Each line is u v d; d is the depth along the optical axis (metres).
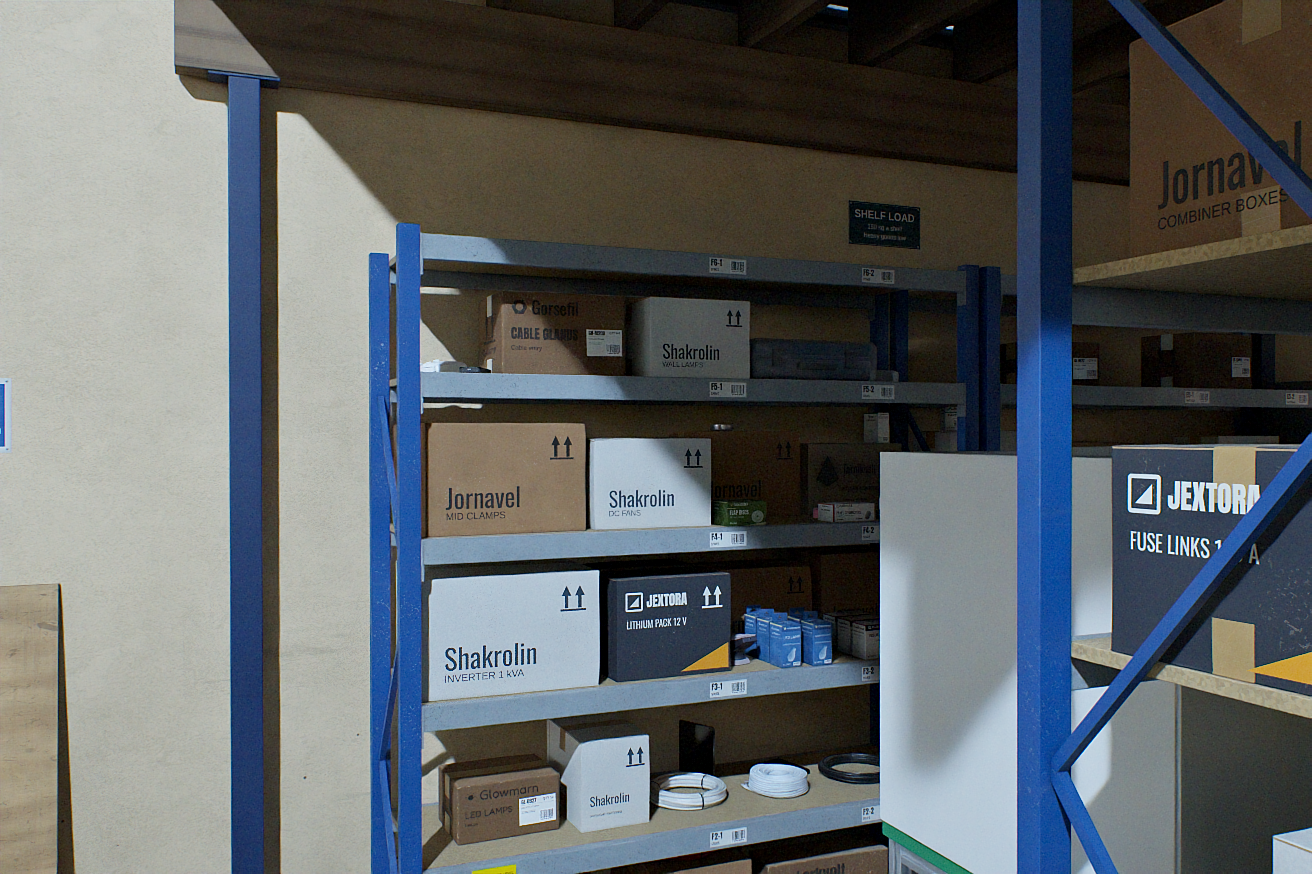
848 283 3.039
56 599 2.789
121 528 2.861
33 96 2.774
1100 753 1.729
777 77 3.512
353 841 3.101
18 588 2.758
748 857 3.019
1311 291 1.376
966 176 3.936
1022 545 1.309
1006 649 1.936
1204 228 1.214
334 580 3.075
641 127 3.390
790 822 2.978
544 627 2.738
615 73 3.292
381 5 3.017
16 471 2.765
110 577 2.851
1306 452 0.990
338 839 3.085
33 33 2.773
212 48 2.847
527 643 2.721
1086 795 1.757
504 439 2.705
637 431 3.437
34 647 2.761
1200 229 1.219
